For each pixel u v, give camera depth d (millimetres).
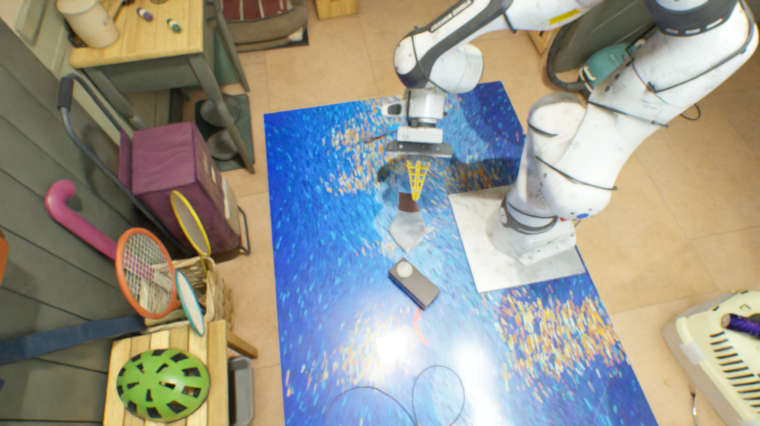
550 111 737
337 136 1195
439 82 750
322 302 958
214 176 1447
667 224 1896
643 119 579
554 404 856
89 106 1367
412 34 710
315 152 1166
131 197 1256
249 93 2278
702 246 1843
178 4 1429
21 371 896
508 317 943
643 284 1756
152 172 1261
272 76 2342
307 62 2398
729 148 2109
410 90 849
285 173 1132
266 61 2400
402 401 858
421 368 889
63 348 975
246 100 2247
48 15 1235
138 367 1096
